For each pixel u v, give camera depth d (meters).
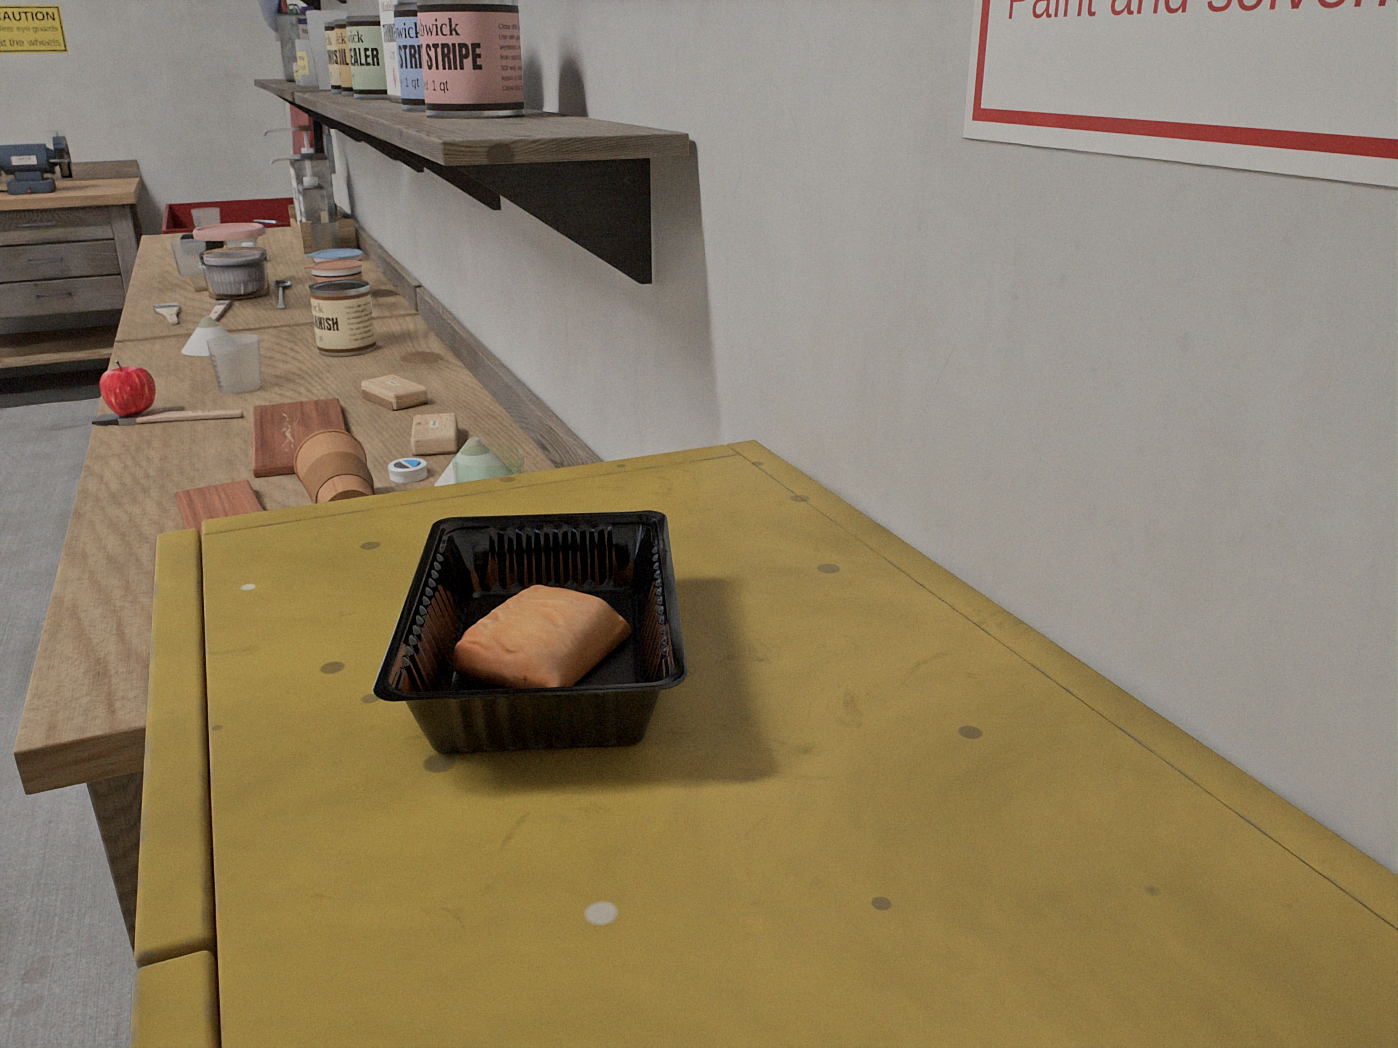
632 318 1.186
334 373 1.939
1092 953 0.398
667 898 0.425
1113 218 0.530
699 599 0.658
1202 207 0.481
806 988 0.383
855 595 0.663
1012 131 0.583
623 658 0.593
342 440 1.357
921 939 0.405
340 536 0.744
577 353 1.396
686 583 0.678
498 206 1.618
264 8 4.580
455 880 0.434
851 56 0.717
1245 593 0.492
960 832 0.461
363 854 0.448
